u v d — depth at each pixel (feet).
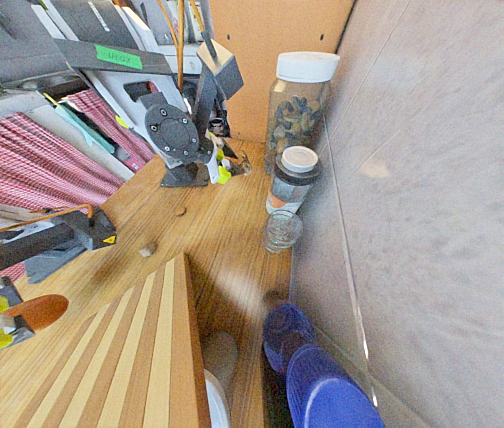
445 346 0.170
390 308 0.244
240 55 1.113
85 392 0.376
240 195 1.244
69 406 0.362
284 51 1.034
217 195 1.247
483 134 0.176
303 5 0.845
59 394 0.401
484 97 0.182
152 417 0.282
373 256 0.303
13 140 2.099
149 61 0.383
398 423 0.199
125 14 0.393
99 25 0.353
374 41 0.493
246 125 1.641
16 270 2.287
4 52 2.523
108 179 3.408
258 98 1.356
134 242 0.989
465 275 0.166
